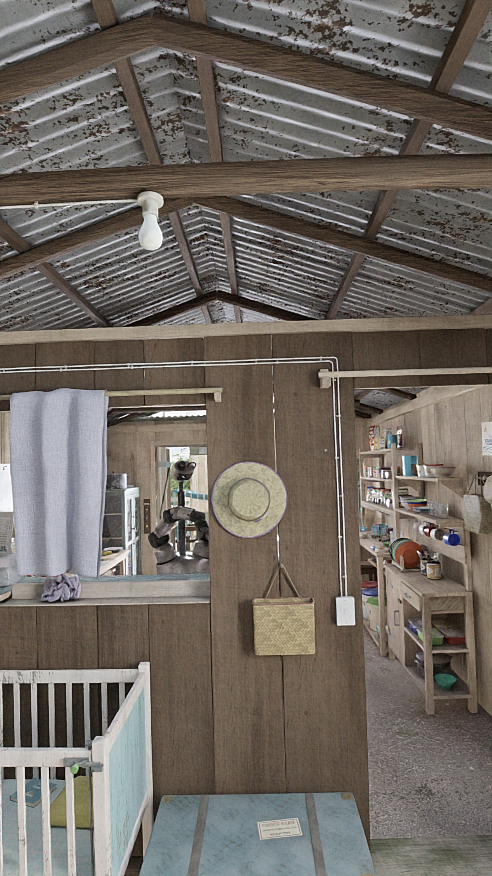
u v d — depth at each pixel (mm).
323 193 1995
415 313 2862
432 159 1158
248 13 1281
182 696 2096
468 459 3425
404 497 4260
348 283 2640
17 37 1287
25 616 2133
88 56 1287
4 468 3762
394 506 4369
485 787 2473
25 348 2207
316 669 2091
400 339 2174
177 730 2088
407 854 2058
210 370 2180
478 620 3324
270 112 1614
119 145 1810
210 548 2133
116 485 5698
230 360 2172
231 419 2165
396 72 1326
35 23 1269
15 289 2514
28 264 2134
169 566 3128
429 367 2163
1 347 2210
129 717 1800
